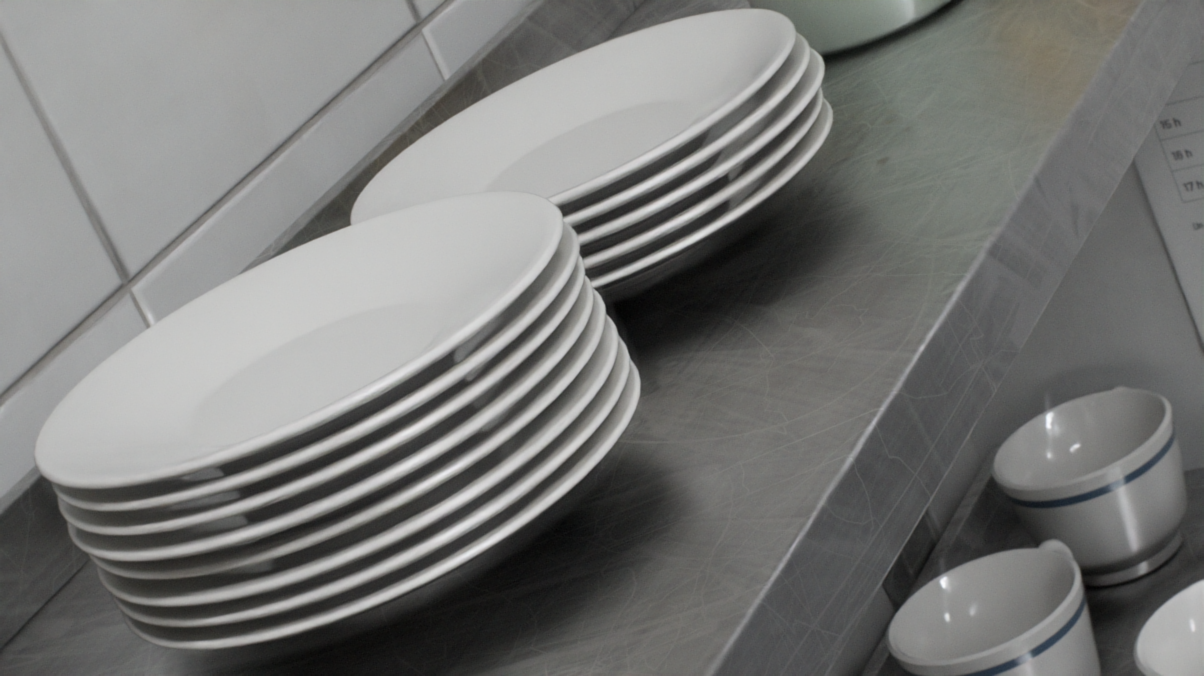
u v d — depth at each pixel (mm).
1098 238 1307
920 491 710
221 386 750
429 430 715
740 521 677
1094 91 850
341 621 678
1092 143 841
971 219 791
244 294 782
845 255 806
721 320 800
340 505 665
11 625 804
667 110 881
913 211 815
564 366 703
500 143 911
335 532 670
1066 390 1353
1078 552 1248
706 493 699
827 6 969
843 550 673
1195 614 1104
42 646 788
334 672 694
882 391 711
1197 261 1289
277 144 985
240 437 707
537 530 721
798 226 843
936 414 725
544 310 690
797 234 837
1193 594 1103
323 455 662
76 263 891
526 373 688
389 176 902
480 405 703
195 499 669
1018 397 1365
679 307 823
